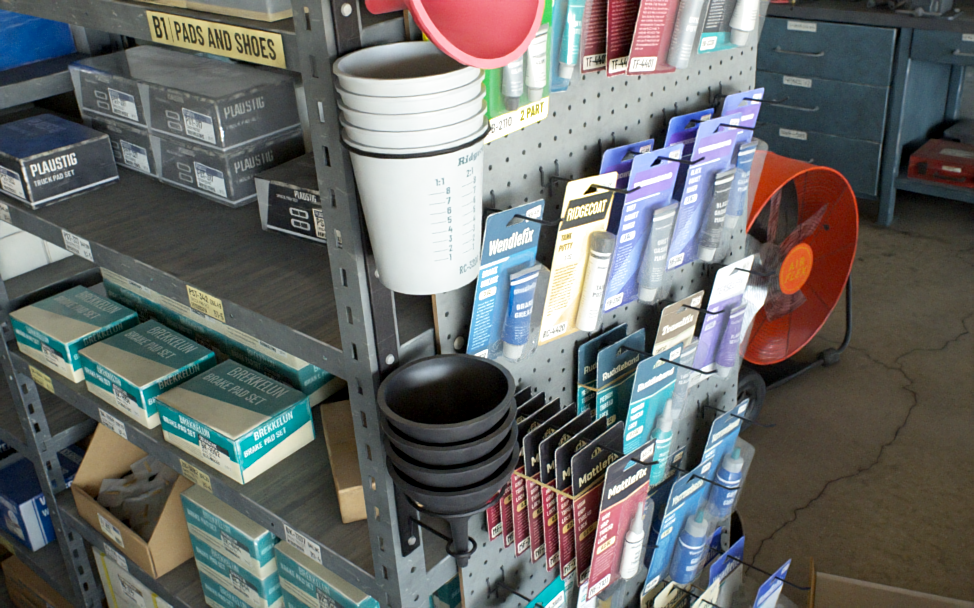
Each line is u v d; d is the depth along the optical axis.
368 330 0.935
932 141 4.489
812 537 2.769
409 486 0.911
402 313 1.040
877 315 3.809
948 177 4.253
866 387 3.391
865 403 3.310
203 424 1.274
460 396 0.967
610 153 1.090
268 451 1.286
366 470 1.026
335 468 1.203
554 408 1.098
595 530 1.060
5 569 2.192
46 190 1.367
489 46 0.742
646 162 1.079
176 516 1.567
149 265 1.183
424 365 0.966
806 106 4.524
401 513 1.034
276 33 0.857
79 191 1.401
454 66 0.831
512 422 0.908
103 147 1.409
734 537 2.082
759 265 3.107
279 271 1.147
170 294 1.172
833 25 4.309
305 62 0.842
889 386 3.389
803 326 3.483
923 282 4.016
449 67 0.835
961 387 3.361
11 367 1.625
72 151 1.379
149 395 1.374
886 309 3.844
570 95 1.062
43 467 1.710
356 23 0.826
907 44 4.152
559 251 1.036
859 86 4.334
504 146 1.003
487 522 1.152
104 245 1.243
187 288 1.137
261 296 1.094
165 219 1.306
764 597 1.531
